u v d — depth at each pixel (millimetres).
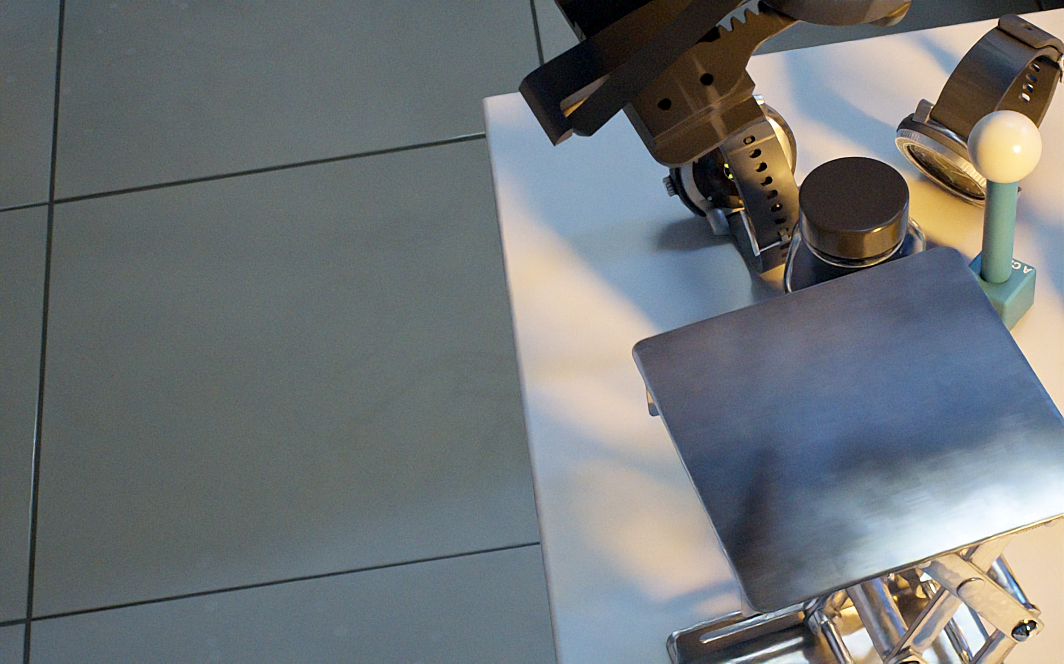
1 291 1945
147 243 1964
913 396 609
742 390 617
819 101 908
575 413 816
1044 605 739
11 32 2176
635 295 850
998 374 611
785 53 929
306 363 1850
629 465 797
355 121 2037
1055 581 745
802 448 602
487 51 2080
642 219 876
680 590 759
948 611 630
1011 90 874
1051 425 597
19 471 1809
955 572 611
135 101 2089
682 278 853
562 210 884
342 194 1977
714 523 589
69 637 1695
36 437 1832
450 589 1684
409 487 1753
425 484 1753
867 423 605
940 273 637
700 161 850
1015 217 786
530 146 910
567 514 786
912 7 2054
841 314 631
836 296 636
